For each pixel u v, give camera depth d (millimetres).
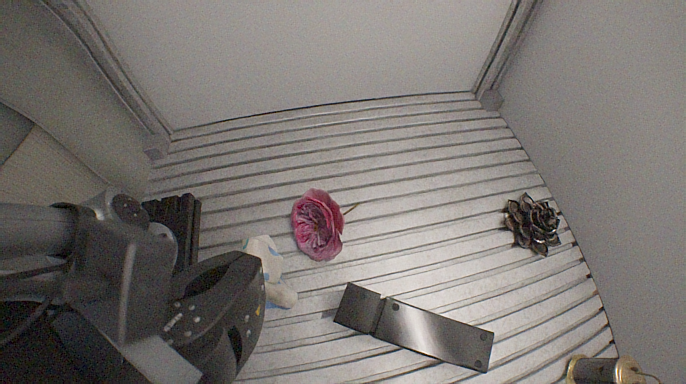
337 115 514
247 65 408
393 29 405
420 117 519
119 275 70
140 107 375
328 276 357
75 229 173
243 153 460
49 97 362
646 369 245
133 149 583
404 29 409
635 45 217
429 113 536
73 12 209
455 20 404
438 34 427
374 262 369
